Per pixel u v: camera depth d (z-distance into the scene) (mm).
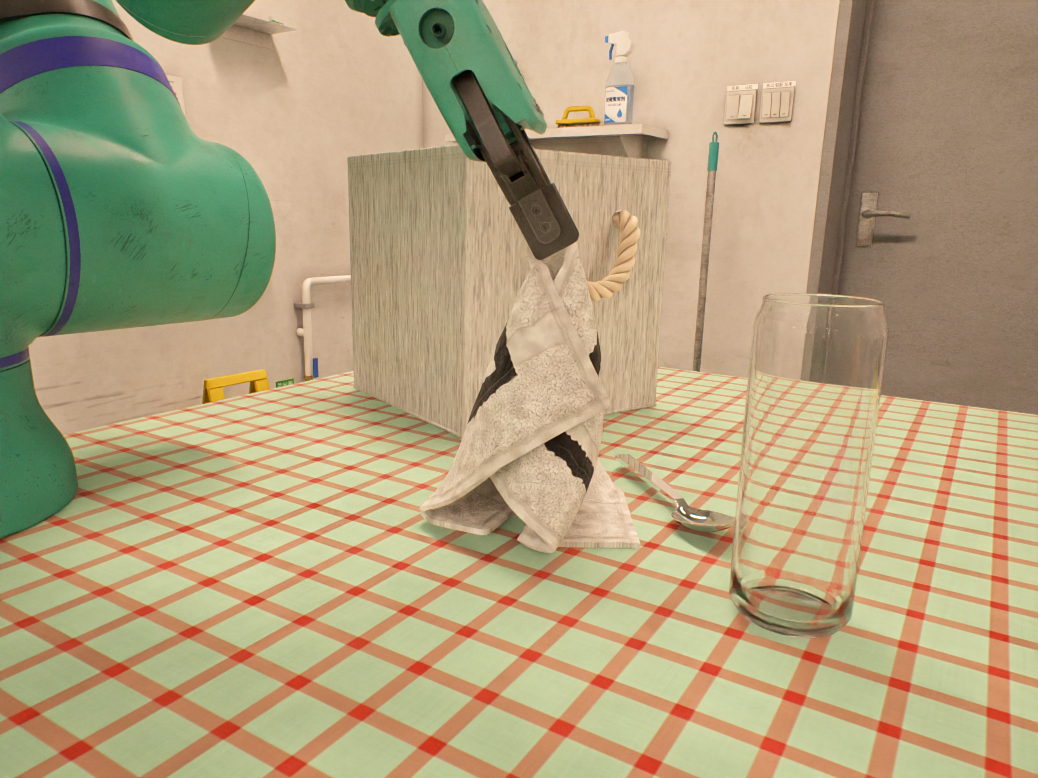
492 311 740
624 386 866
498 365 507
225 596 439
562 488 491
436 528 539
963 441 789
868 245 2176
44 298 535
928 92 2039
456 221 716
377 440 743
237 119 2128
